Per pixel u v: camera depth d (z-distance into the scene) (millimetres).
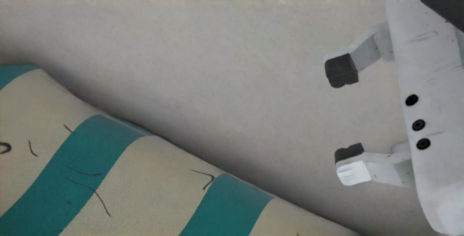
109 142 1296
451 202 655
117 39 1366
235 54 1288
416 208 1294
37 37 1433
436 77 713
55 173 1263
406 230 1323
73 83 1452
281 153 1346
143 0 1307
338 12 1184
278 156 1352
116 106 1438
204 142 1399
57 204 1235
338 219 1366
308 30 1217
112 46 1377
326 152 1310
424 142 683
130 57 1373
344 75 772
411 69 725
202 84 1342
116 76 1405
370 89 1224
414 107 704
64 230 1212
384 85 1212
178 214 1240
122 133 1314
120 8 1332
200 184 1268
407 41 742
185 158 1301
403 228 1323
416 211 1297
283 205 1272
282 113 1307
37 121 1307
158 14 1309
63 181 1256
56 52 1432
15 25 1439
